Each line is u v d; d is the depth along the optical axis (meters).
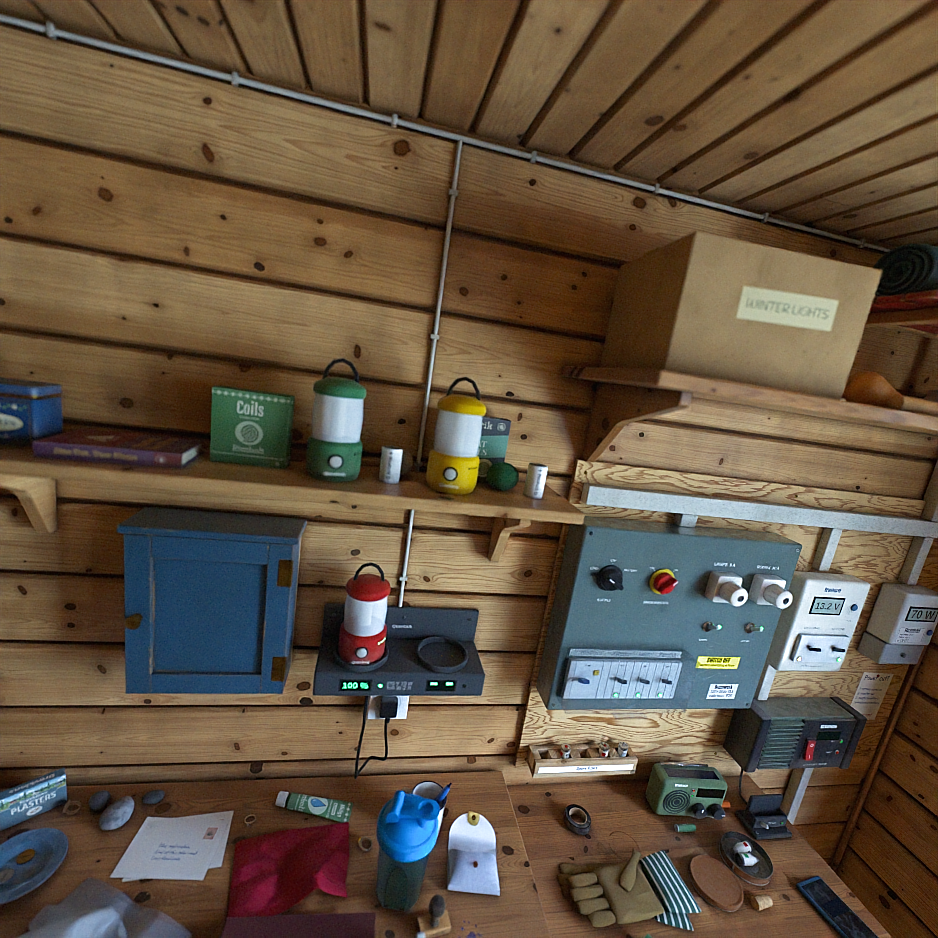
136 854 0.801
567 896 0.891
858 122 0.598
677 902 0.889
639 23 0.493
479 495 0.784
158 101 0.690
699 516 1.026
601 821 1.064
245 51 0.646
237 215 0.743
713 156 0.730
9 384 0.636
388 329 0.826
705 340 0.649
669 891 0.905
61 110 0.672
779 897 0.955
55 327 0.734
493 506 0.738
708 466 1.014
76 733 0.897
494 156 0.790
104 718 0.901
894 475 1.115
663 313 0.668
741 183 0.803
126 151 0.698
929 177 0.697
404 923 0.762
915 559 1.147
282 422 0.744
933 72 0.501
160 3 0.575
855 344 0.677
